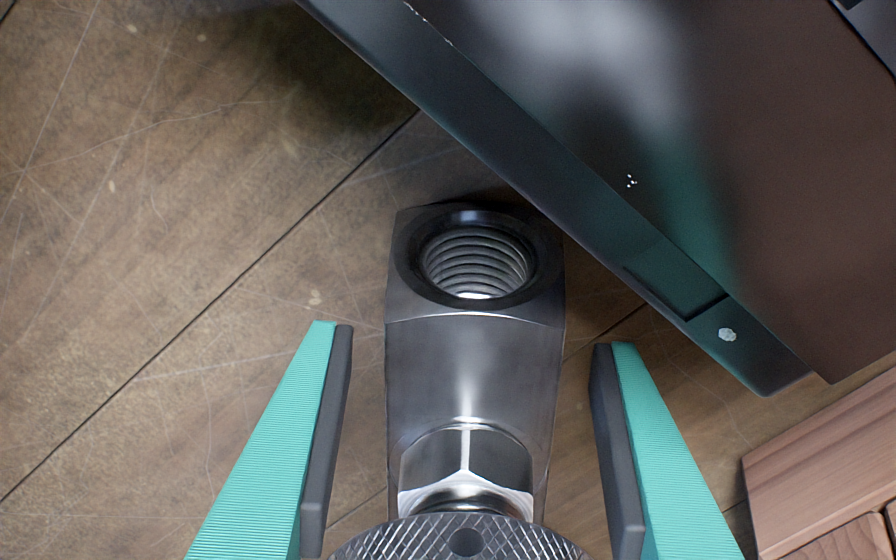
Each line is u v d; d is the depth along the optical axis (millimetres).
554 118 70
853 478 149
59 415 166
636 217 90
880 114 70
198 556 99
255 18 125
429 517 118
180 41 127
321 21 80
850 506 147
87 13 125
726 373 157
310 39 126
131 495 178
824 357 83
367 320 153
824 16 66
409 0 66
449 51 81
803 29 66
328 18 79
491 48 67
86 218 143
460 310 125
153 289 150
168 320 154
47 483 176
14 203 142
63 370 160
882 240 76
